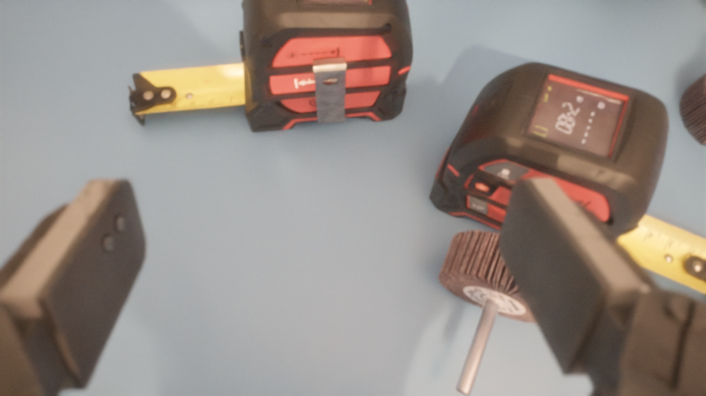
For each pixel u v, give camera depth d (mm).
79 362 78
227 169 252
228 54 279
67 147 256
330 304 227
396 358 219
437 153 257
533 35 286
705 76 255
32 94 268
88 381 81
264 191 248
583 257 79
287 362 218
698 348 62
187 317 224
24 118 262
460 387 189
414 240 239
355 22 190
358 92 233
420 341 222
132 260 101
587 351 81
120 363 217
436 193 234
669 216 245
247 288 230
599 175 163
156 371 216
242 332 222
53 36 282
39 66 275
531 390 214
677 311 66
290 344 220
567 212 91
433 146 258
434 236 240
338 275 232
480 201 216
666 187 251
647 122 167
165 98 253
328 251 237
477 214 228
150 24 286
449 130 262
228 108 266
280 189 248
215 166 253
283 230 240
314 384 214
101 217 86
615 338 73
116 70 274
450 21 289
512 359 219
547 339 91
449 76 275
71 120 262
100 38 282
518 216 104
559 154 166
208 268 233
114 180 96
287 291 229
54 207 244
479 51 281
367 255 236
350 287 230
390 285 231
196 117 263
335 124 263
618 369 59
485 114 185
